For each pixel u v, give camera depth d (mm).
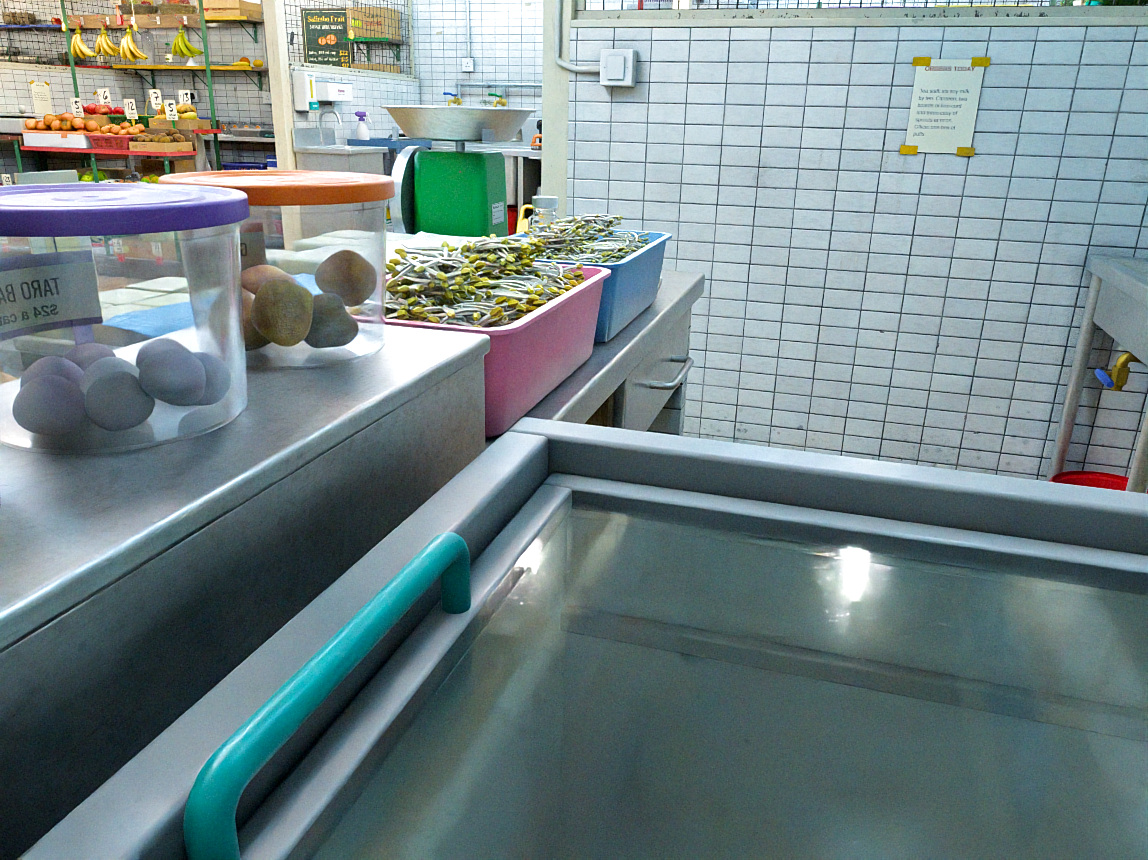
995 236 2136
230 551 376
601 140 2339
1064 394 2206
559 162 2402
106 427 401
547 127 2380
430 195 1455
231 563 378
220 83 6876
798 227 2264
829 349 2341
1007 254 2141
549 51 2314
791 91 2166
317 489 437
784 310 2342
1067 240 2094
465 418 608
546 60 2324
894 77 2090
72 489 355
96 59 7132
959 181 2121
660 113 2273
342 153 4970
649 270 1203
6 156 6019
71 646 299
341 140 5518
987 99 2049
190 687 362
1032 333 2182
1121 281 1812
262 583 402
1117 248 2069
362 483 480
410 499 540
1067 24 1955
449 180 1439
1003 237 2132
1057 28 1965
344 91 5264
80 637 303
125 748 330
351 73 5529
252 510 388
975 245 2156
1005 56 2011
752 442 2487
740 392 2451
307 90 4961
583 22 2254
